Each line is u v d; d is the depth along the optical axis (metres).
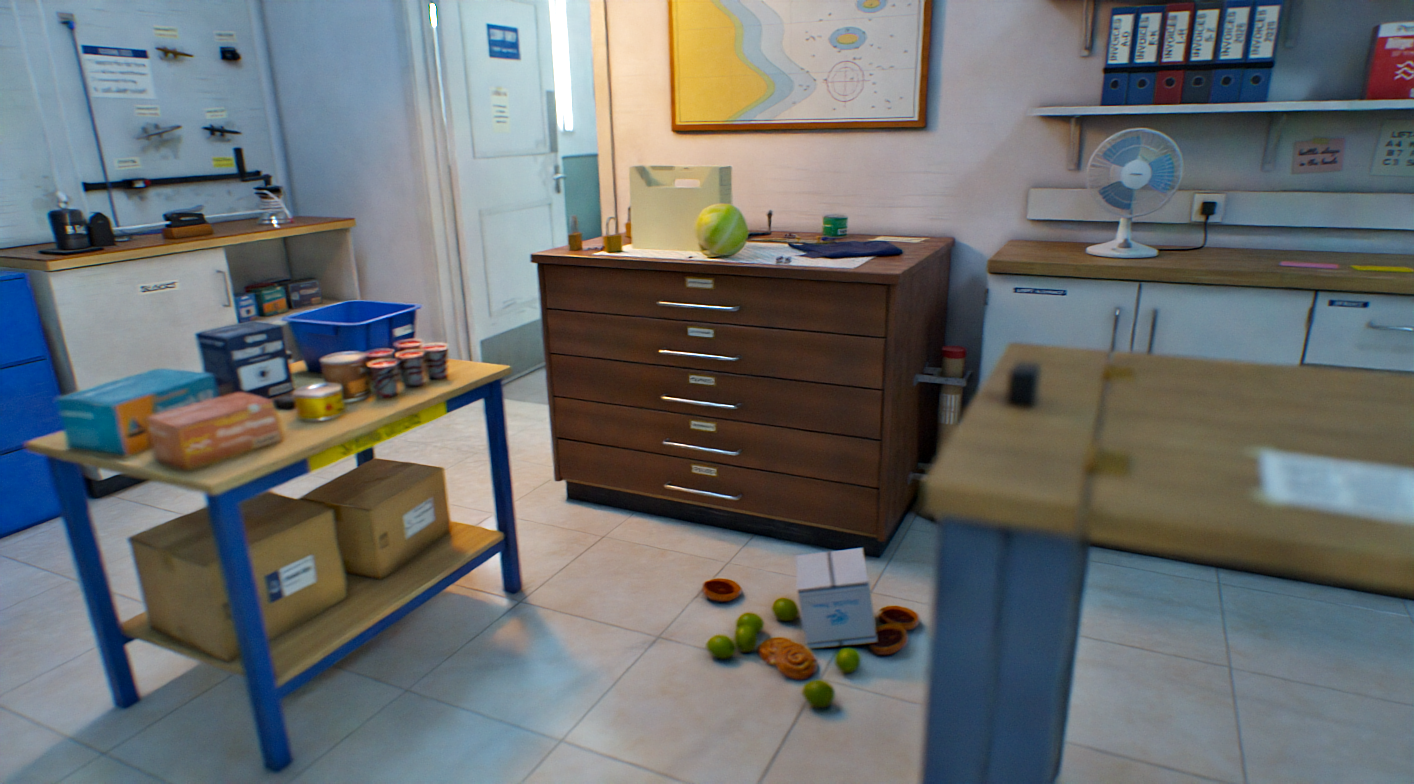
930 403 3.054
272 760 1.858
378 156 4.057
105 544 2.914
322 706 2.078
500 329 4.516
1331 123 2.515
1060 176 2.857
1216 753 1.871
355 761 1.897
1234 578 2.565
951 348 2.769
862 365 2.515
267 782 1.840
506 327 4.562
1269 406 1.198
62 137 3.380
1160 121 2.693
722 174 2.738
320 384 2.030
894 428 2.594
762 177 3.291
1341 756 1.856
